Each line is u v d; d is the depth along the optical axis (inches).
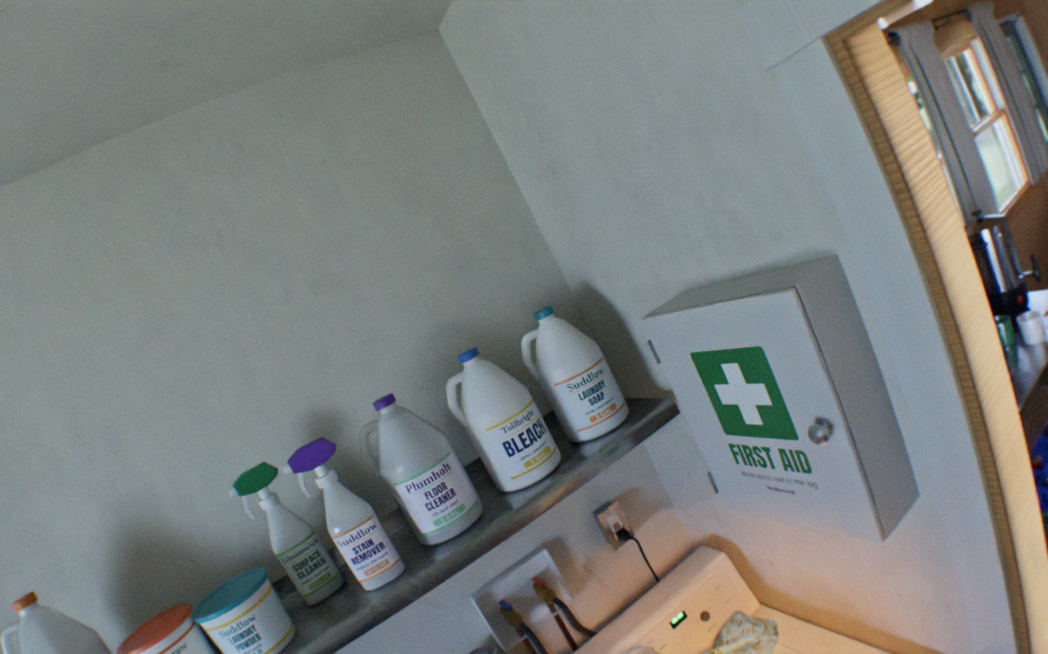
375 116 52.68
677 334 39.42
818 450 32.66
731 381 36.78
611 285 52.57
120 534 40.85
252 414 46.11
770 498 38.63
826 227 31.17
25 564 37.53
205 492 43.94
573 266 56.50
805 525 36.57
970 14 105.23
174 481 43.05
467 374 46.19
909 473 32.66
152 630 36.07
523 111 50.98
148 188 44.17
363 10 45.65
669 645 48.10
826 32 24.99
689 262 42.48
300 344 48.24
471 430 45.78
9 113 32.22
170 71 39.21
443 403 52.78
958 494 29.83
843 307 31.07
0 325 38.57
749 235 36.40
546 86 46.51
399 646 48.81
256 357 46.68
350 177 51.25
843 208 29.03
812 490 34.56
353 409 49.51
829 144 27.96
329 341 49.25
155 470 42.54
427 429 43.45
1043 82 131.27
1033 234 110.36
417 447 42.04
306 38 45.43
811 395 31.32
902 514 32.09
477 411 45.01
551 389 48.91
